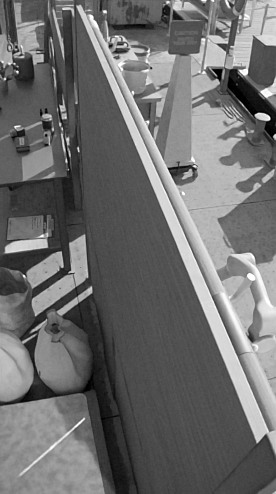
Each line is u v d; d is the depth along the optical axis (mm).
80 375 2005
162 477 939
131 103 984
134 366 1128
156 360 810
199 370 535
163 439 855
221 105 4597
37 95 2812
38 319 2473
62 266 2777
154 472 1054
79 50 1448
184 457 684
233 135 4186
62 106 3981
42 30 6223
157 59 5543
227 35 6602
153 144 860
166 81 5025
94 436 1866
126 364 1300
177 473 761
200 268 626
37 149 2327
